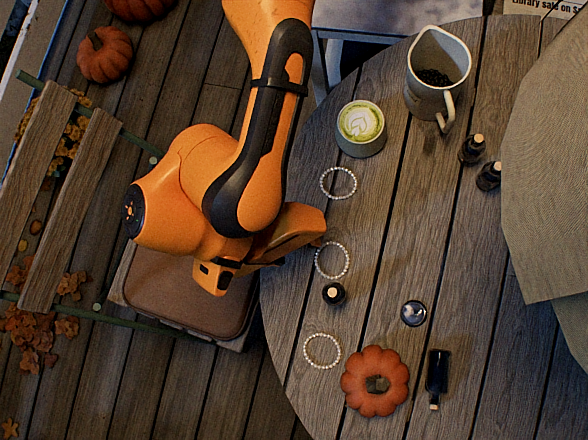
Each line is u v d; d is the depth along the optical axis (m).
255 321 1.681
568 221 0.285
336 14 1.127
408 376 0.864
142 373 1.697
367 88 1.011
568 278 0.298
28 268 1.809
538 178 0.317
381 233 0.958
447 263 0.933
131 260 1.251
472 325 0.908
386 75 1.011
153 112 1.865
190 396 1.663
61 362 1.739
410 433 0.888
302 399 0.923
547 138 0.306
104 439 1.672
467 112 0.977
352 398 0.854
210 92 1.845
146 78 1.889
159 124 1.848
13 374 1.754
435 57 0.933
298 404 0.922
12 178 0.963
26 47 1.759
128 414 1.678
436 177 0.963
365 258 0.954
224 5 0.604
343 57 1.458
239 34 0.593
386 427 0.895
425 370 0.905
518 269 0.364
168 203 0.659
